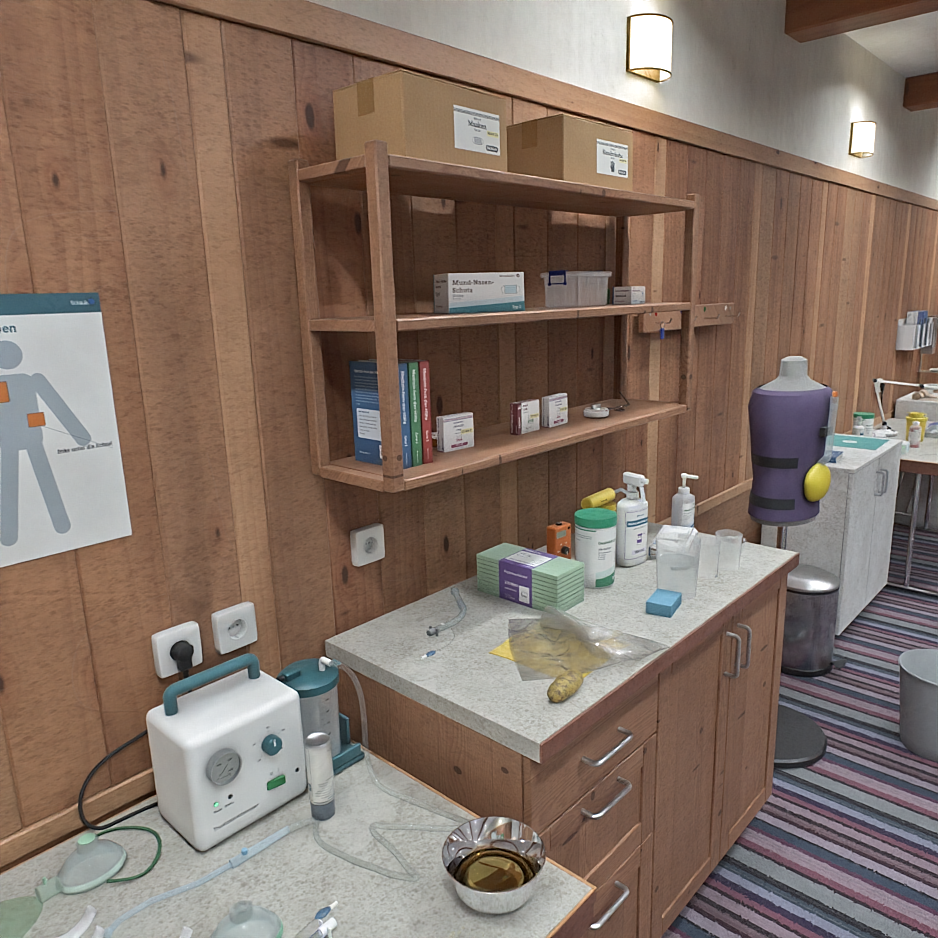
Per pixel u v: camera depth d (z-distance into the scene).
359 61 1.538
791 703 2.980
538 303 2.083
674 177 2.538
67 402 1.209
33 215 1.140
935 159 5.063
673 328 2.583
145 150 1.248
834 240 3.798
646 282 2.495
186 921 1.105
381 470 1.489
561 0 1.981
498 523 2.083
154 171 1.264
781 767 2.572
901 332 4.913
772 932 1.927
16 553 1.183
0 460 1.149
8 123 1.102
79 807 1.290
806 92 3.277
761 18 2.860
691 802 1.844
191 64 1.286
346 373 1.621
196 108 1.302
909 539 3.965
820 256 3.680
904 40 3.645
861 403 4.544
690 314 2.159
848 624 3.467
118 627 1.324
